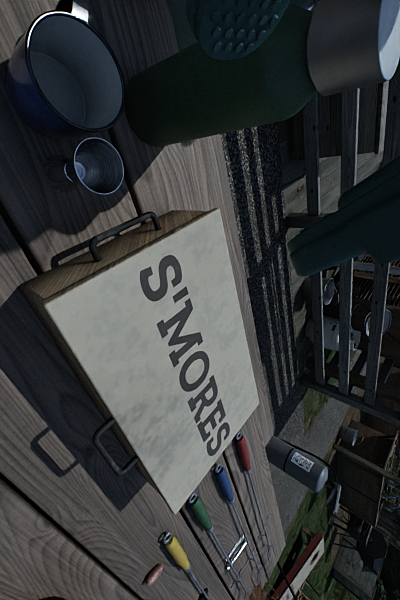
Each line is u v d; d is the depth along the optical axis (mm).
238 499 836
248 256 1921
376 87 1540
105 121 295
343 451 4685
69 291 262
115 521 494
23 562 386
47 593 424
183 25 474
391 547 28278
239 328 477
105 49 263
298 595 5110
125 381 327
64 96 309
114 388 318
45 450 377
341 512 6813
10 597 383
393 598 24539
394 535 8214
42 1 282
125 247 340
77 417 401
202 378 431
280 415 2879
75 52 281
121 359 317
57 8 266
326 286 2675
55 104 304
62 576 437
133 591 616
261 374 1448
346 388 2728
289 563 4292
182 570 685
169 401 388
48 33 257
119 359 315
